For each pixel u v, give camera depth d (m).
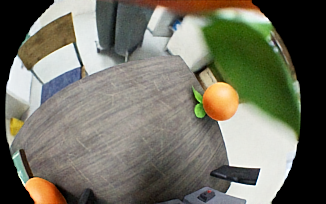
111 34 0.656
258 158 0.211
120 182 0.120
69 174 0.086
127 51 0.799
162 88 0.195
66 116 0.112
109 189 0.109
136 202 0.116
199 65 1.196
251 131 0.428
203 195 0.122
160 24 1.102
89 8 0.878
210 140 0.217
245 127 0.531
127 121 0.153
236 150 0.426
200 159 0.191
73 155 0.102
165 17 0.950
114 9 0.367
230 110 0.140
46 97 0.259
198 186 0.171
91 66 0.842
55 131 0.095
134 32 0.620
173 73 0.220
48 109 0.094
